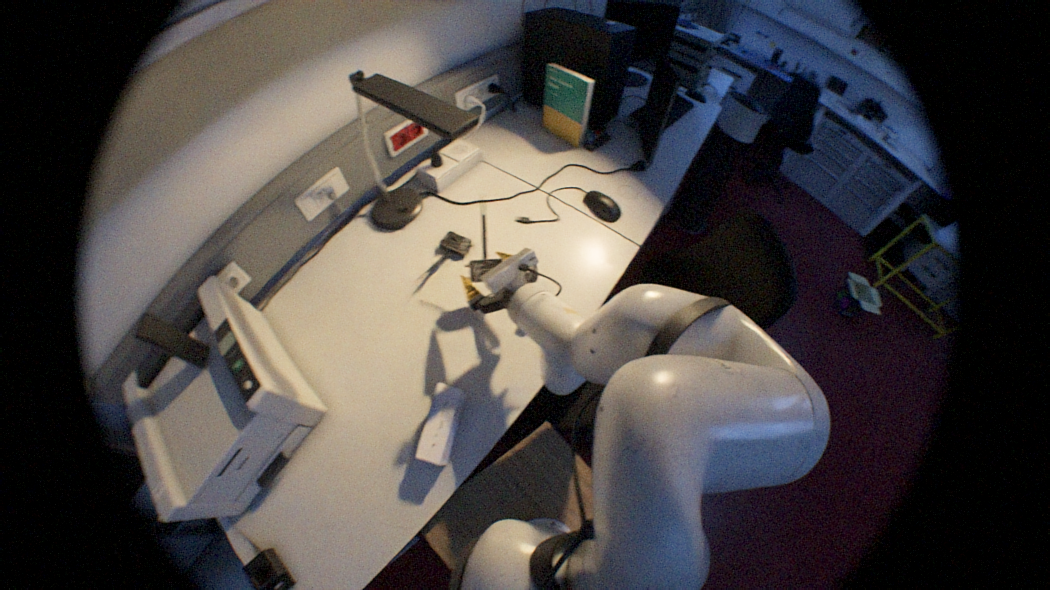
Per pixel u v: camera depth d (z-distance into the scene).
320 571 0.384
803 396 0.136
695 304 0.232
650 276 0.871
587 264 0.733
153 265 0.403
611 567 0.119
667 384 0.135
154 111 0.282
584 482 0.543
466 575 0.192
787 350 1.531
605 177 0.887
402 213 0.780
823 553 0.892
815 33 1.551
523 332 0.519
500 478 0.548
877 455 1.110
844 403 1.321
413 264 0.729
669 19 1.024
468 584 0.181
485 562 0.185
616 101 0.980
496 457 1.306
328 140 0.651
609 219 0.793
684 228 1.951
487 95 0.945
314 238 0.808
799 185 2.358
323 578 0.377
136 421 0.307
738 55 1.921
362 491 0.480
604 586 0.131
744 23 2.044
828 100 1.745
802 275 1.815
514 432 1.284
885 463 1.072
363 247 0.754
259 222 0.566
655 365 0.148
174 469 0.301
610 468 0.127
